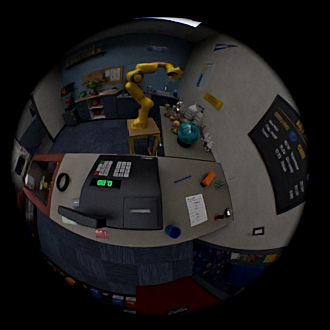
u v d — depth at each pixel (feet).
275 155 0.638
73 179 1.311
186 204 1.641
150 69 1.284
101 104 5.733
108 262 2.036
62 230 1.833
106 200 0.824
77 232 0.818
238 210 1.563
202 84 2.832
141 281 1.692
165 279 1.969
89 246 2.200
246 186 1.474
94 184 0.884
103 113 6.621
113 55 2.079
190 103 4.401
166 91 6.346
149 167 1.310
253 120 1.106
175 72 1.587
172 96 5.871
